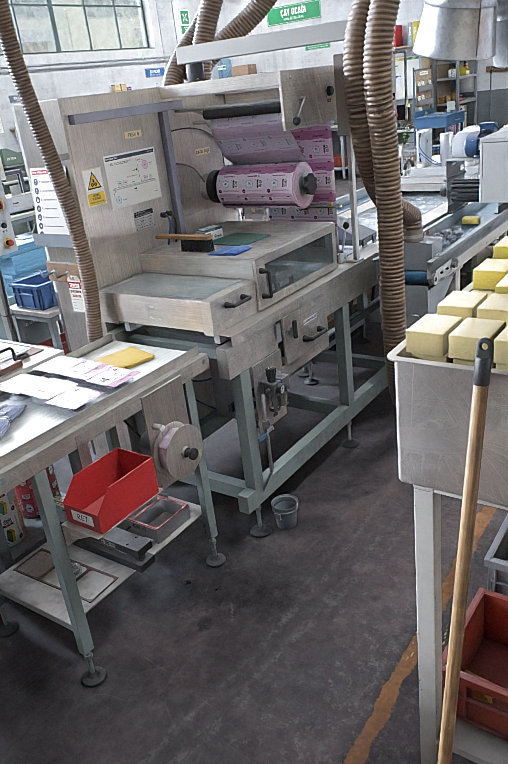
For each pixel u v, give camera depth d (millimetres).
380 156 2557
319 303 2929
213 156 3220
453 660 1145
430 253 3112
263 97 3115
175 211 3040
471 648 1717
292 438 3585
